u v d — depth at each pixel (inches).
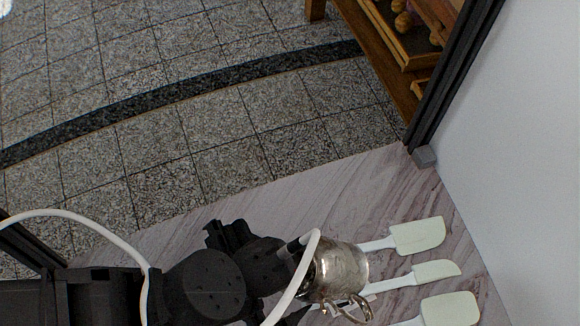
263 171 67.63
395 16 65.02
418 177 29.46
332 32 74.56
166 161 67.68
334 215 28.66
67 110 69.74
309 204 28.78
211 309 15.27
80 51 72.97
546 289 22.65
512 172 21.90
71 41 73.52
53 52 72.91
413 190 29.23
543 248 21.74
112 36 73.70
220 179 67.17
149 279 15.75
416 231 28.18
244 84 71.39
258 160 68.03
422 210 28.93
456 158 26.60
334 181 29.19
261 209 28.62
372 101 71.15
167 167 67.46
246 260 17.58
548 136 18.14
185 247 27.94
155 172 67.23
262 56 72.76
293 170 67.80
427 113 25.33
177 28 74.14
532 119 18.68
